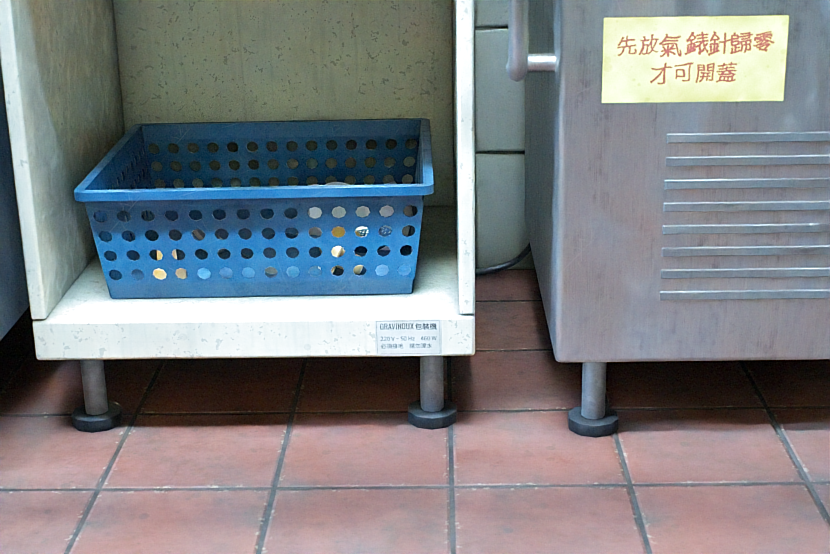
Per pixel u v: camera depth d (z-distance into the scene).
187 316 1.189
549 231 1.213
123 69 1.464
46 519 1.086
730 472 1.142
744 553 1.016
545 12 1.225
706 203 1.119
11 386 1.346
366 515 1.084
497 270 1.634
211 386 1.337
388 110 1.474
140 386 1.340
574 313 1.155
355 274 1.225
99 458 1.189
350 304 1.211
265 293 1.231
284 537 1.053
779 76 1.084
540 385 1.325
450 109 1.473
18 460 1.188
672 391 1.305
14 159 1.138
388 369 1.371
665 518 1.070
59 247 1.231
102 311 1.205
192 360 1.403
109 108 1.424
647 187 1.117
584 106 1.095
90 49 1.348
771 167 1.110
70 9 1.276
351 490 1.125
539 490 1.118
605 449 1.188
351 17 1.442
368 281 1.226
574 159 1.110
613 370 1.357
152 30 1.449
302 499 1.111
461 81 1.110
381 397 1.305
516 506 1.093
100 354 1.196
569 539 1.042
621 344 1.164
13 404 1.304
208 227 1.201
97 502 1.112
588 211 1.124
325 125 1.438
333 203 1.192
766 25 1.071
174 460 1.183
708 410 1.262
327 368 1.376
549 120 1.197
